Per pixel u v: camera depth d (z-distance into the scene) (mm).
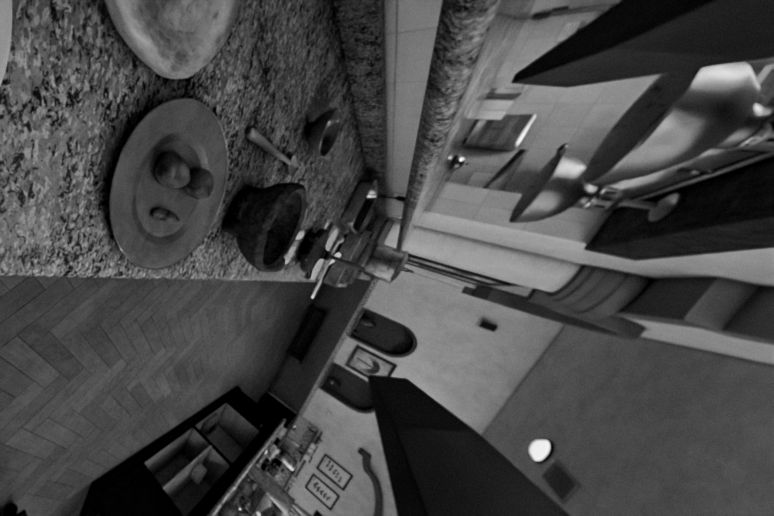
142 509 2532
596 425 3246
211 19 325
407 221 960
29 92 258
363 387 6616
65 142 299
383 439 60
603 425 3169
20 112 259
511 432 4514
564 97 2392
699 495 2170
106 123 323
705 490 2154
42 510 2193
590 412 3405
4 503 1838
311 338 6952
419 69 675
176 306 2384
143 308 2056
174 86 370
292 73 558
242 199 621
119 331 1964
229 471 3235
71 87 282
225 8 325
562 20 2429
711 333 1879
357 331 6622
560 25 2434
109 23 283
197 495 3307
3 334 1335
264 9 430
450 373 5533
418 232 2231
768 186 747
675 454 2438
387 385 68
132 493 2637
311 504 6982
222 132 444
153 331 2284
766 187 750
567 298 1770
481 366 5268
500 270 1963
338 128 716
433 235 2171
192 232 509
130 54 311
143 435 2996
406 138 1002
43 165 293
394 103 834
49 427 1849
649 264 1351
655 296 1446
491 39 284
